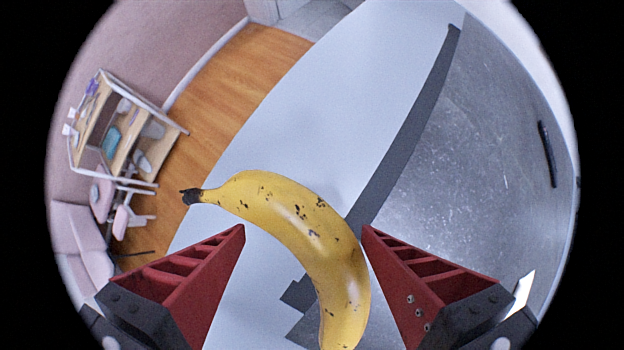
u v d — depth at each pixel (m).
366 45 0.267
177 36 0.824
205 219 0.240
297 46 1.196
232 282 0.230
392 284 0.073
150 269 0.053
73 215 0.490
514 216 0.226
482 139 0.244
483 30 0.282
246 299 0.227
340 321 0.096
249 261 0.233
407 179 0.239
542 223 0.219
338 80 0.259
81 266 0.553
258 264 0.232
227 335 0.219
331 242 0.098
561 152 0.236
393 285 0.072
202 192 0.120
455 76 0.258
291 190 0.107
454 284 0.056
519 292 0.187
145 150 1.030
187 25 0.824
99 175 0.576
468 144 0.243
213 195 0.118
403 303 0.061
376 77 0.259
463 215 0.231
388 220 0.234
